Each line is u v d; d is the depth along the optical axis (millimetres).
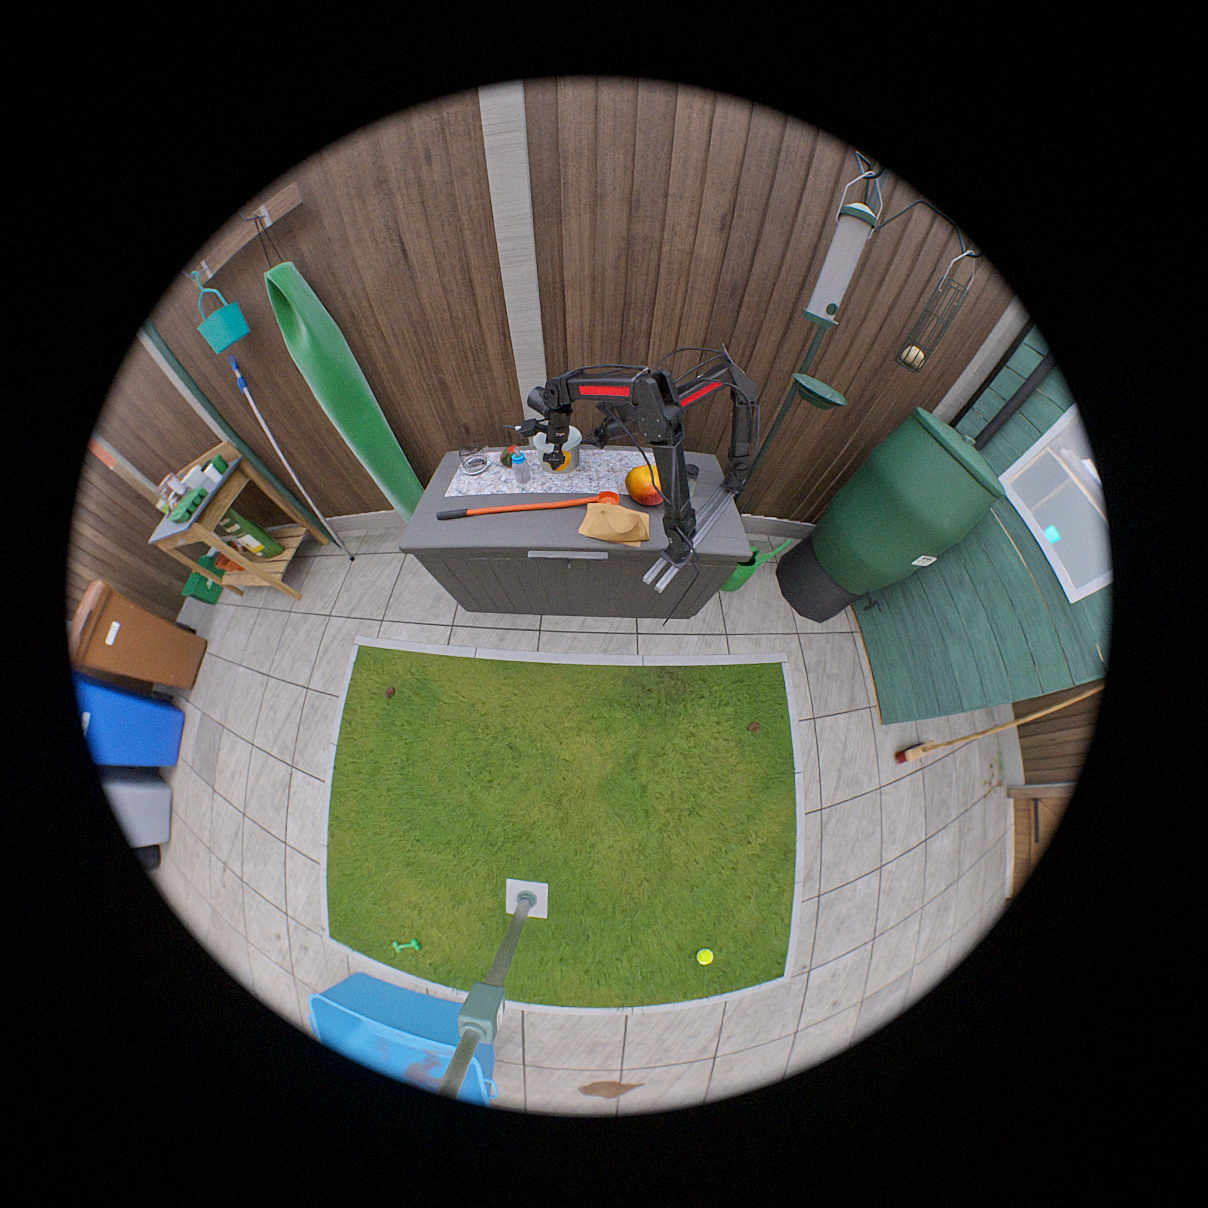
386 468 1012
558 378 480
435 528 812
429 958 539
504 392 876
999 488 324
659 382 426
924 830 662
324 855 699
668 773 982
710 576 919
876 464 675
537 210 342
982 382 363
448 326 628
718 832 853
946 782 754
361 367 682
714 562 839
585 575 942
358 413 756
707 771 977
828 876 680
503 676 1167
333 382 598
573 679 1166
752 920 639
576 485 887
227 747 837
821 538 1040
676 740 1043
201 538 653
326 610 1301
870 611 1163
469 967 543
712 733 1050
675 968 558
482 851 821
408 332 613
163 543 628
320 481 1161
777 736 1024
